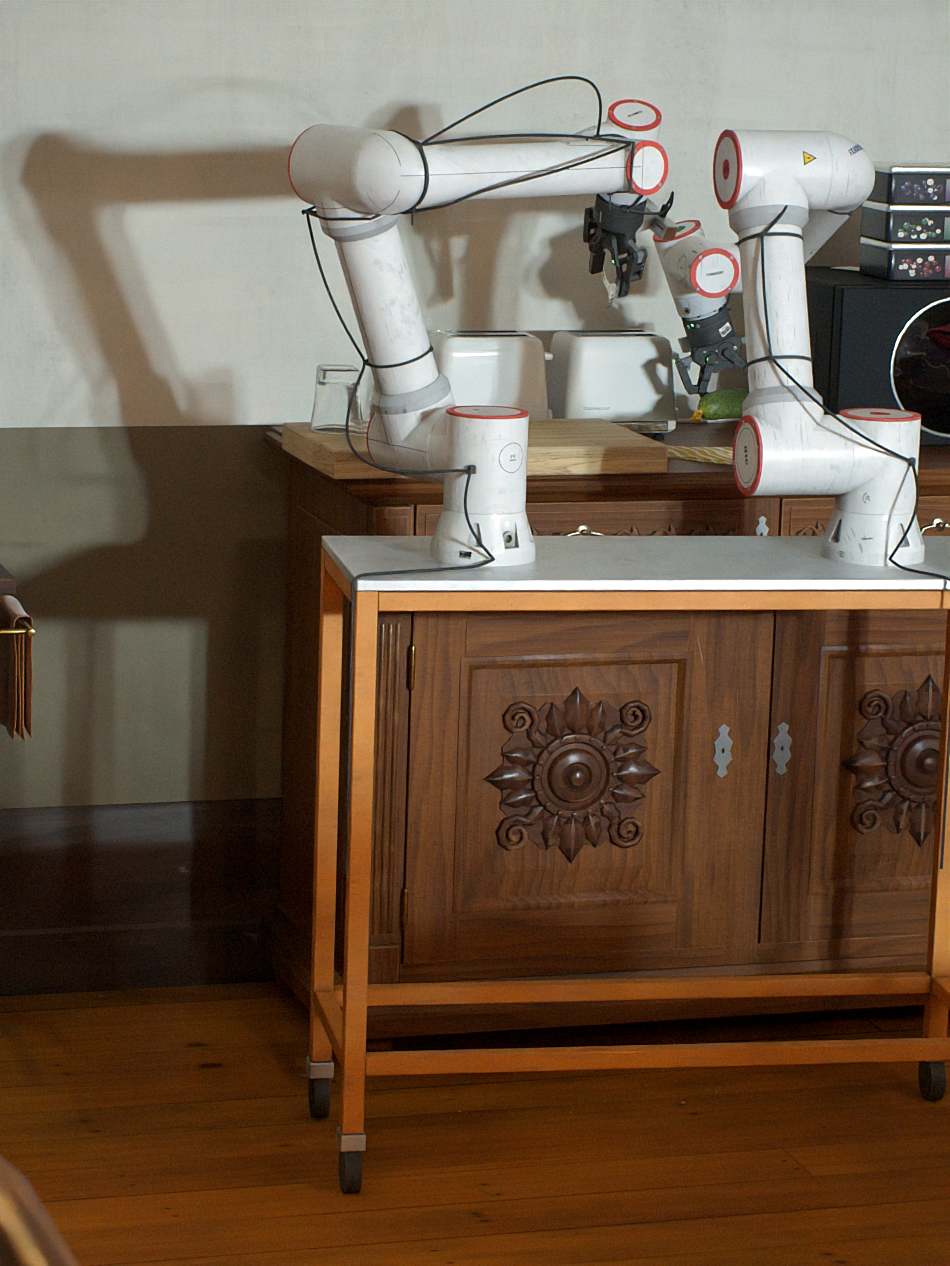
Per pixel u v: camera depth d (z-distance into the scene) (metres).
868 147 6.061
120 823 5.908
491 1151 5.230
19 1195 2.249
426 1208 4.990
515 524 5.014
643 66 5.919
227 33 5.709
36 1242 2.187
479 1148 5.241
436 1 5.797
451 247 5.886
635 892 5.653
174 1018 5.812
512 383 5.716
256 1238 4.857
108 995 5.925
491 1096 5.475
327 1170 5.129
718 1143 5.295
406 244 5.863
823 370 5.735
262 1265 4.760
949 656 5.381
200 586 5.878
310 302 5.836
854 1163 5.227
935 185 5.754
